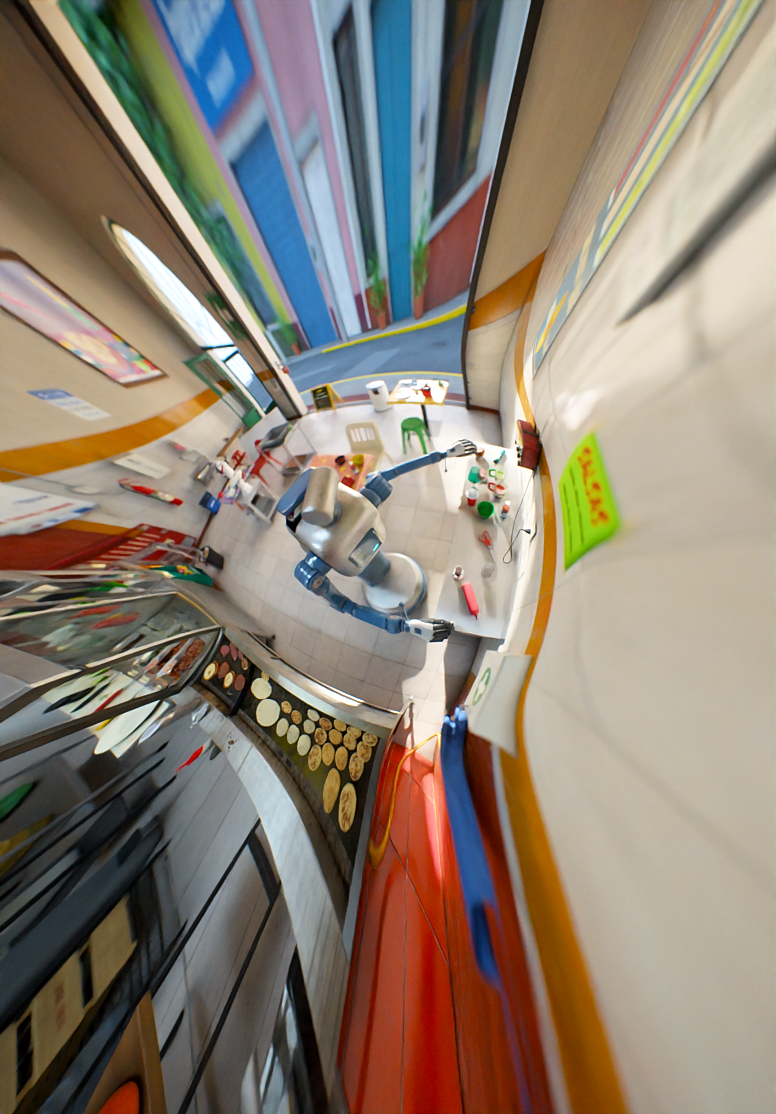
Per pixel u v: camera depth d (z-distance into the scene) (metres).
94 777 2.129
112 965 1.531
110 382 2.728
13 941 1.733
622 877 0.286
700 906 0.240
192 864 1.650
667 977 0.274
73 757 2.277
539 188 1.517
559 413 0.545
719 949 0.239
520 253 1.616
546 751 0.353
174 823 1.776
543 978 0.434
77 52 2.065
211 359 3.210
